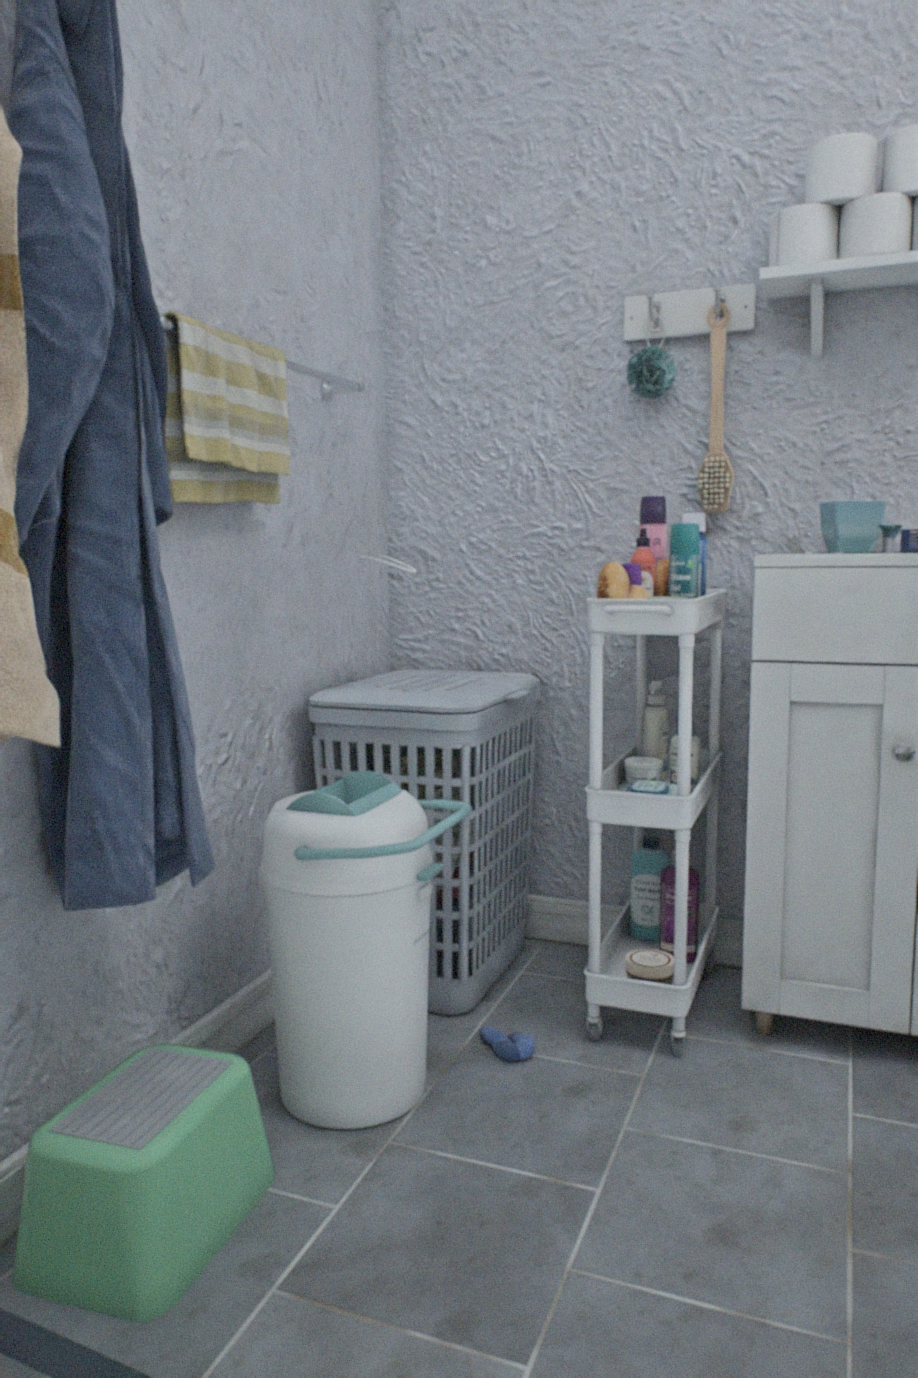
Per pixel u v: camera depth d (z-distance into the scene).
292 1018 1.422
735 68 1.767
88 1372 0.980
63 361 1.079
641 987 1.613
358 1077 1.411
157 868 1.287
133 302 1.222
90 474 1.136
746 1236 1.198
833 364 1.772
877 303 1.733
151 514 1.177
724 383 1.845
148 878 1.181
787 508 1.833
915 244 1.617
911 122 1.677
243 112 1.591
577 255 1.914
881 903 1.554
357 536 2.017
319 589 1.881
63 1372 0.981
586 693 2.025
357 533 2.016
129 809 1.166
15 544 0.913
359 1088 1.415
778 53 1.738
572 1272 1.141
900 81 1.675
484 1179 1.313
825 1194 1.274
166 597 1.201
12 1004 1.218
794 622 1.546
